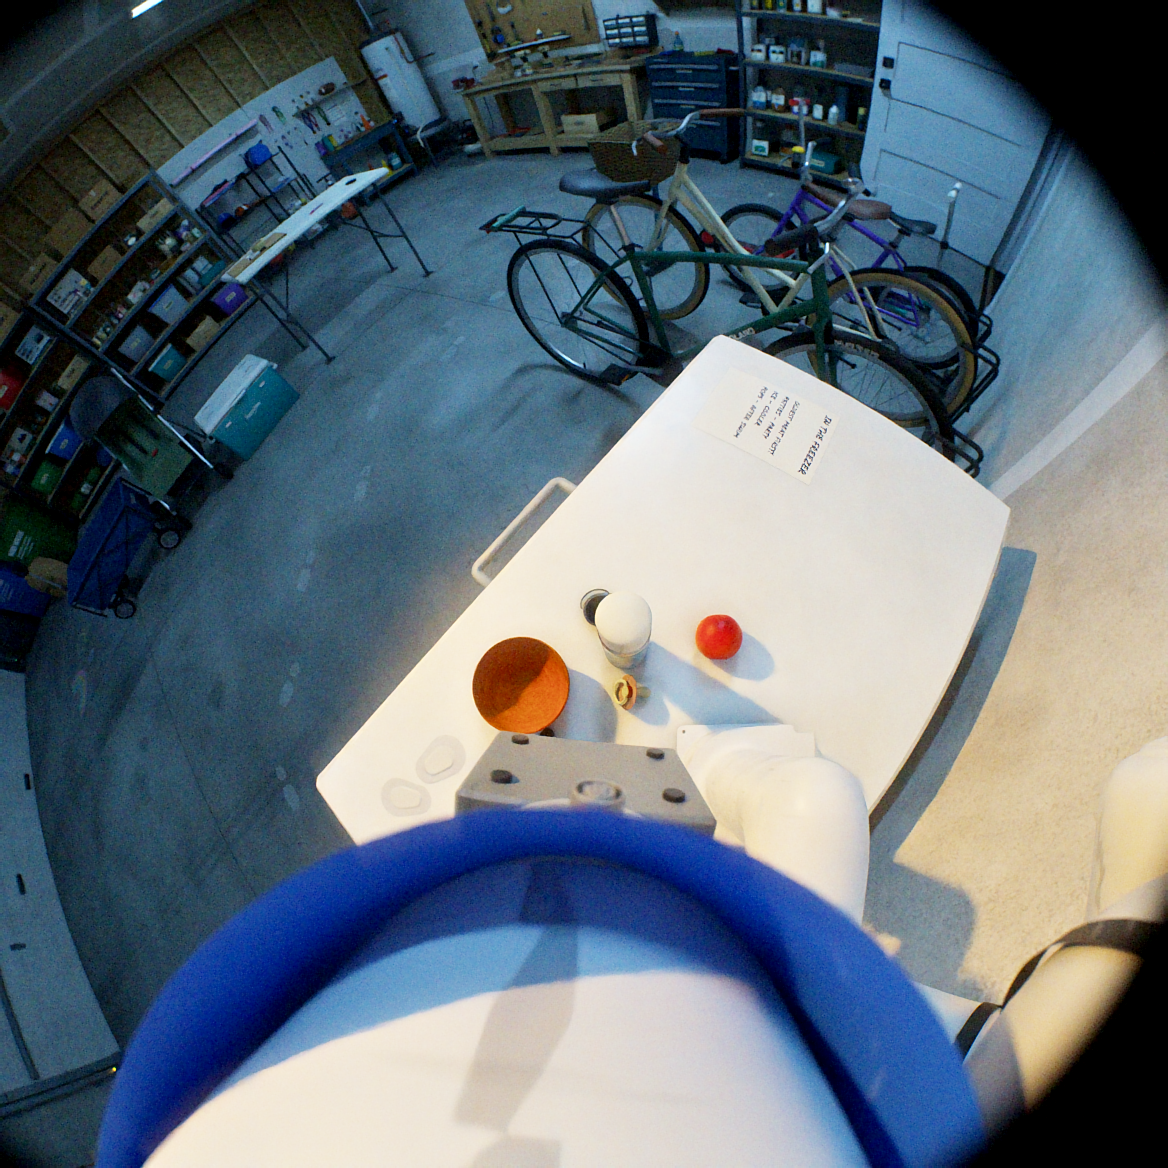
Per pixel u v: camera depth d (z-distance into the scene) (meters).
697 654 0.467
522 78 2.019
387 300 2.530
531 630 0.549
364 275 2.851
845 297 1.145
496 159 3.154
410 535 1.748
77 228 1.870
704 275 1.252
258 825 1.583
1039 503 0.377
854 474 0.449
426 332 2.211
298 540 1.994
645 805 0.091
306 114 2.623
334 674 1.670
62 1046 1.090
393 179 3.578
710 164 2.050
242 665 1.885
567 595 0.546
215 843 1.639
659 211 1.114
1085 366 0.259
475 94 2.422
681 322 1.633
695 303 1.411
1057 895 0.105
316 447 2.191
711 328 1.569
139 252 2.682
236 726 1.788
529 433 1.706
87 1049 1.221
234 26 1.375
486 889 0.050
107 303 2.837
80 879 2.021
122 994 1.573
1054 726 0.206
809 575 0.442
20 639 3.392
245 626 1.956
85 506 3.600
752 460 0.509
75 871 2.070
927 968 0.181
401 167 3.558
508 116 2.859
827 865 0.153
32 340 2.285
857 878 0.146
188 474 2.341
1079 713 0.176
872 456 0.443
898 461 0.426
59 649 3.046
